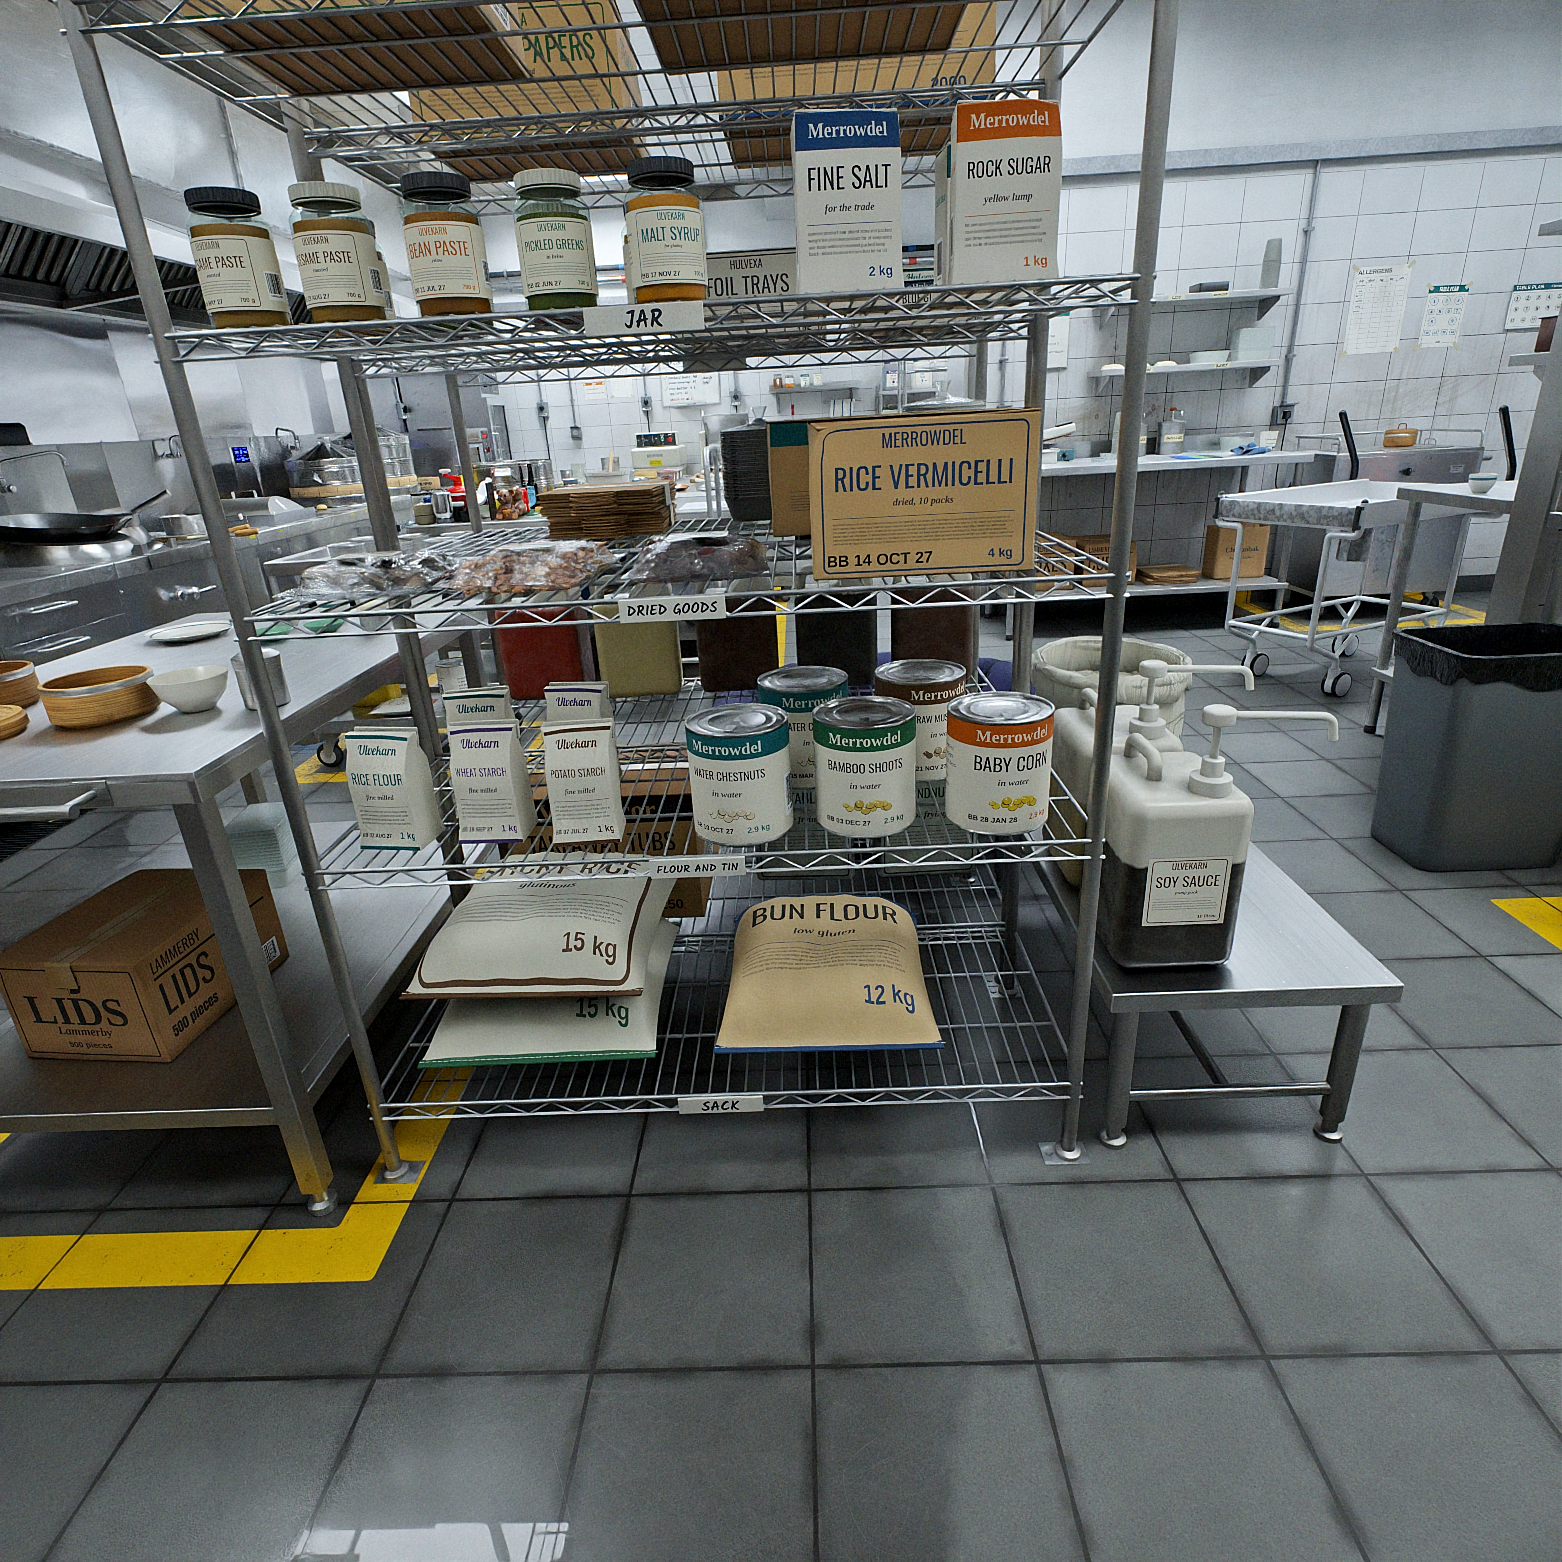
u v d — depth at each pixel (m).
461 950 1.498
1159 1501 1.048
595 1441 1.143
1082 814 1.390
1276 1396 1.150
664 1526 1.051
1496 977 1.927
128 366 4.941
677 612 1.183
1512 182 4.634
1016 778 1.293
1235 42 4.433
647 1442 1.138
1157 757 1.404
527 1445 1.143
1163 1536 1.015
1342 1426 1.113
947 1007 1.932
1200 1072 1.706
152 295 1.059
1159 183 1.001
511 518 4.318
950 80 1.451
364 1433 1.167
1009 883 1.861
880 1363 1.217
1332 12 4.383
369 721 3.458
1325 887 2.311
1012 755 1.279
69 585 3.289
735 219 8.295
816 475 1.166
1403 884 2.304
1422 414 5.052
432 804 1.413
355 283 1.097
